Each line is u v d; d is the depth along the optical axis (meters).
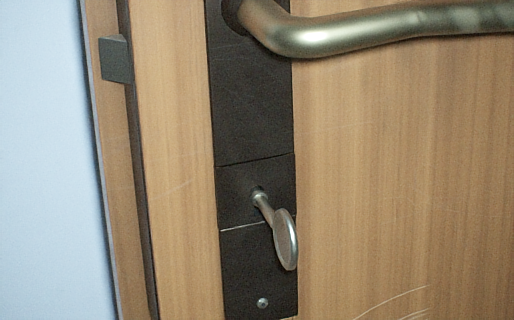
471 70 0.487
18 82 0.599
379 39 0.392
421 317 0.544
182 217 0.468
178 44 0.431
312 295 0.512
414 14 0.392
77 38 0.599
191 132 0.451
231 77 0.443
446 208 0.518
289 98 0.457
